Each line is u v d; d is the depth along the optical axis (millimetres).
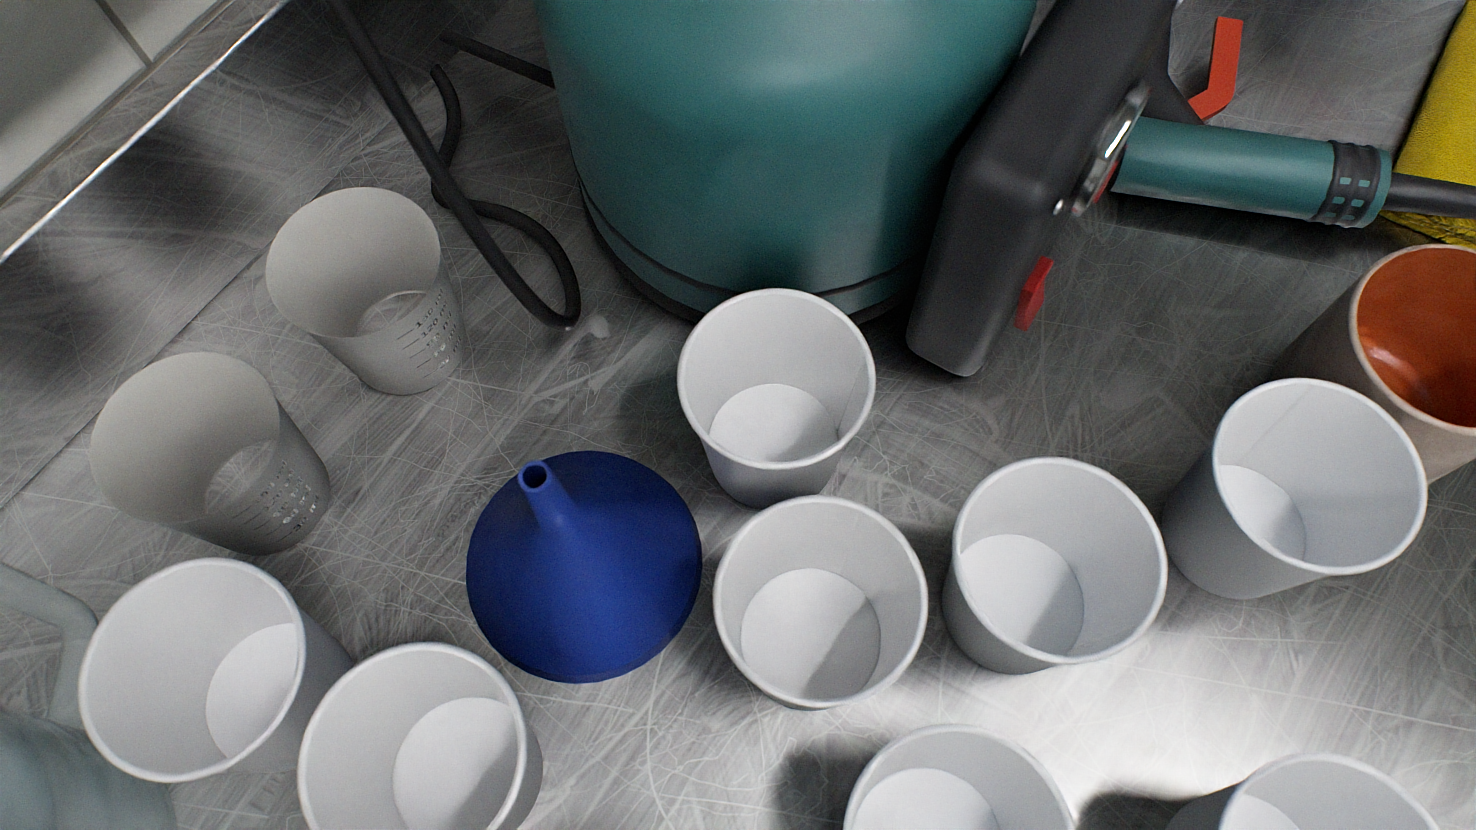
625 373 503
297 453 438
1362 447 423
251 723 440
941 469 485
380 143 550
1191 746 441
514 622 437
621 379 502
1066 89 377
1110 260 523
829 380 467
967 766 411
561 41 383
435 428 493
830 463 434
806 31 353
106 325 472
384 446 490
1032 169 365
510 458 488
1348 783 375
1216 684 450
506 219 528
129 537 475
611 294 518
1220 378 500
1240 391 498
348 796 390
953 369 485
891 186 406
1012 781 388
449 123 544
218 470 486
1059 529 448
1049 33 388
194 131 454
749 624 453
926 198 431
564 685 451
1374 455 419
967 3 364
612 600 428
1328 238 527
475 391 500
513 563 425
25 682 453
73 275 443
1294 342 479
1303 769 378
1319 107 555
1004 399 497
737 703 448
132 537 475
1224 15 577
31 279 428
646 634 444
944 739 380
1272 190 504
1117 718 445
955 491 481
